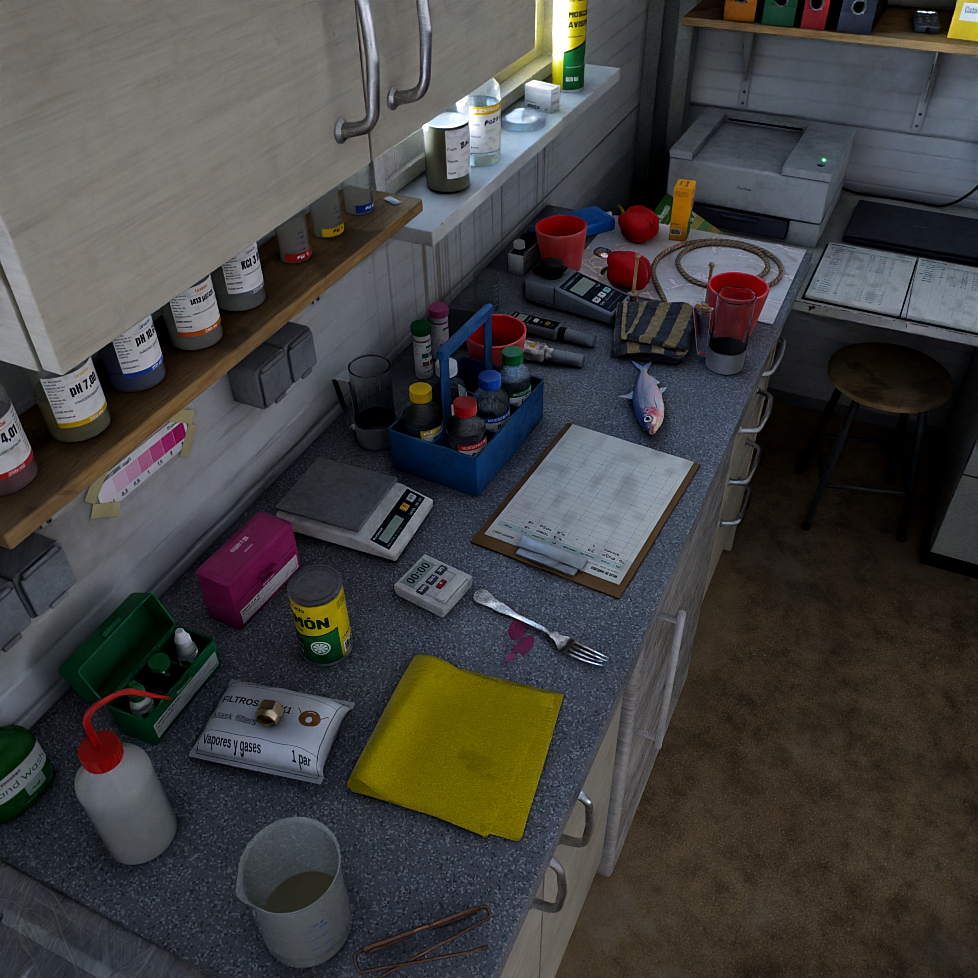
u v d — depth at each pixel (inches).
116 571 45.41
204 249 27.51
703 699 86.05
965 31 80.10
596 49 86.71
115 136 23.37
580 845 46.84
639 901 71.79
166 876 37.32
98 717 43.19
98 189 23.34
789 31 84.32
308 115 30.33
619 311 68.77
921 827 76.11
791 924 70.29
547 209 84.86
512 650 45.84
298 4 28.40
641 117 104.44
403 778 40.17
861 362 96.03
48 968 34.83
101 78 22.51
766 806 77.73
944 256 88.33
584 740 41.88
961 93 91.71
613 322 69.14
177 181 25.76
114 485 43.58
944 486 97.67
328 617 43.17
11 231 21.38
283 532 47.78
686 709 85.23
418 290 66.74
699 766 80.71
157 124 24.53
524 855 37.78
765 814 77.18
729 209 95.87
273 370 49.20
